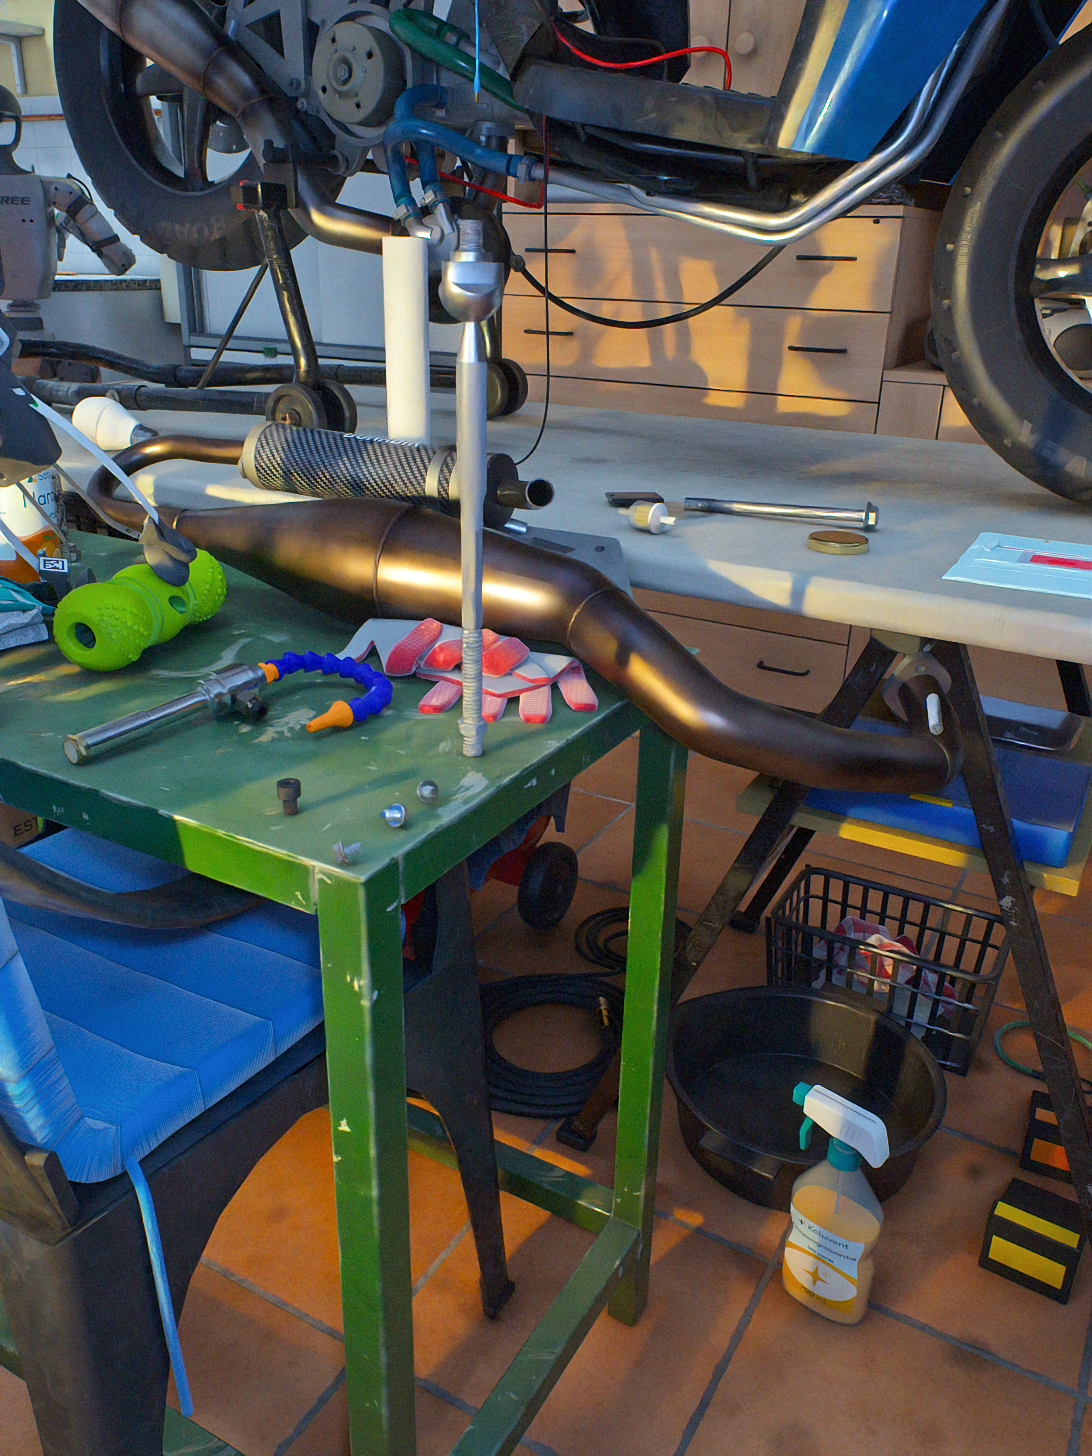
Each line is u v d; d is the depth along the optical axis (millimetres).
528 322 2532
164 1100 794
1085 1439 1057
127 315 3327
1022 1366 1126
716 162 1193
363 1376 718
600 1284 1044
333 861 586
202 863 634
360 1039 615
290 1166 1346
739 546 981
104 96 1556
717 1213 1296
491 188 1345
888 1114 1447
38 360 2968
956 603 846
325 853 593
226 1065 838
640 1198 1093
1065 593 859
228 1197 826
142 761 692
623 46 1338
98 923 1000
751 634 2508
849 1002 1511
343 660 809
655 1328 1155
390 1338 703
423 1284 1199
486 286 601
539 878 1752
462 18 1359
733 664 2552
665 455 1410
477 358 620
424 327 1259
